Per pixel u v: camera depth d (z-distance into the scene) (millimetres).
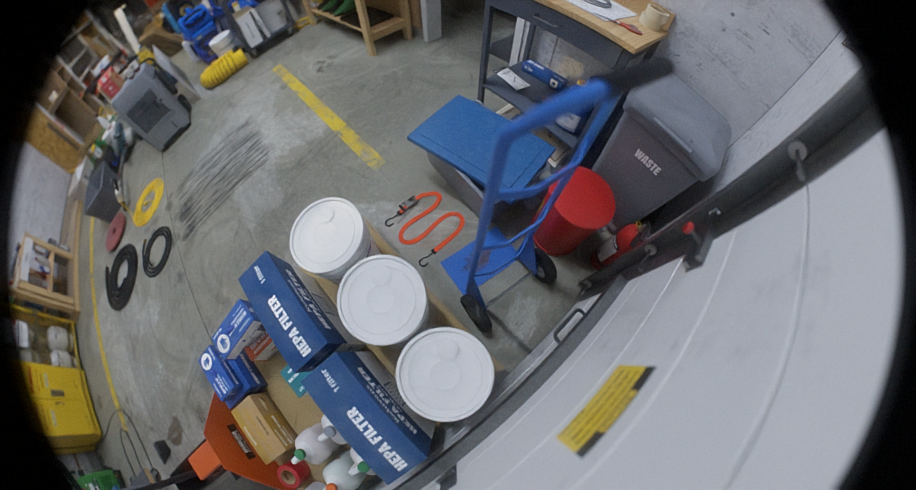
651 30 759
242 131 1795
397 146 1692
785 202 285
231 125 1830
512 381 1108
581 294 1410
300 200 1573
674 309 477
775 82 519
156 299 1343
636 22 770
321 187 1600
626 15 777
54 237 1262
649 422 295
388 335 873
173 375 1187
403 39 2128
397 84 1894
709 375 258
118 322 1254
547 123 290
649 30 756
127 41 4048
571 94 249
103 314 1257
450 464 714
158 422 1057
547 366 812
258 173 1648
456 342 869
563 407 560
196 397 1162
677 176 872
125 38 3920
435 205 1556
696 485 149
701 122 731
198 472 677
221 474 1015
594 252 1423
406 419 843
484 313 1189
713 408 211
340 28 2267
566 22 802
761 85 587
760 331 216
